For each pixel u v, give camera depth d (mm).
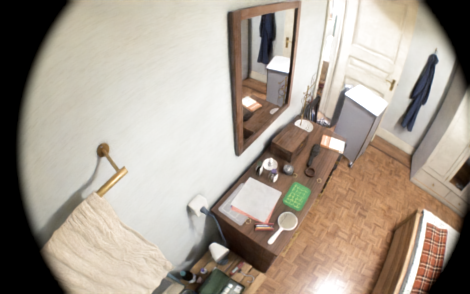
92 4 272
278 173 1398
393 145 2756
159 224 886
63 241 304
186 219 1078
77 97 366
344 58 2358
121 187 613
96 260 416
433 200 2027
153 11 424
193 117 781
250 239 1109
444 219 1783
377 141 2812
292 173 1396
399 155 2617
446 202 1898
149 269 701
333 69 2608
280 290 1581
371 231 1900
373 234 1872
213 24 622
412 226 1440
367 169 2470
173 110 678
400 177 2350
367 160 2571
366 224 1965
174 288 1106
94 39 333
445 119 1605
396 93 2298
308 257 1789
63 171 393
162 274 816
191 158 886
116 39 385
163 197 834
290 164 1447
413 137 2436
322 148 1542
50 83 280
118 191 606
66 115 355
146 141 636
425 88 1807
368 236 1865
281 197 1278
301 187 1319
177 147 781
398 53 1773
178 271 1299
